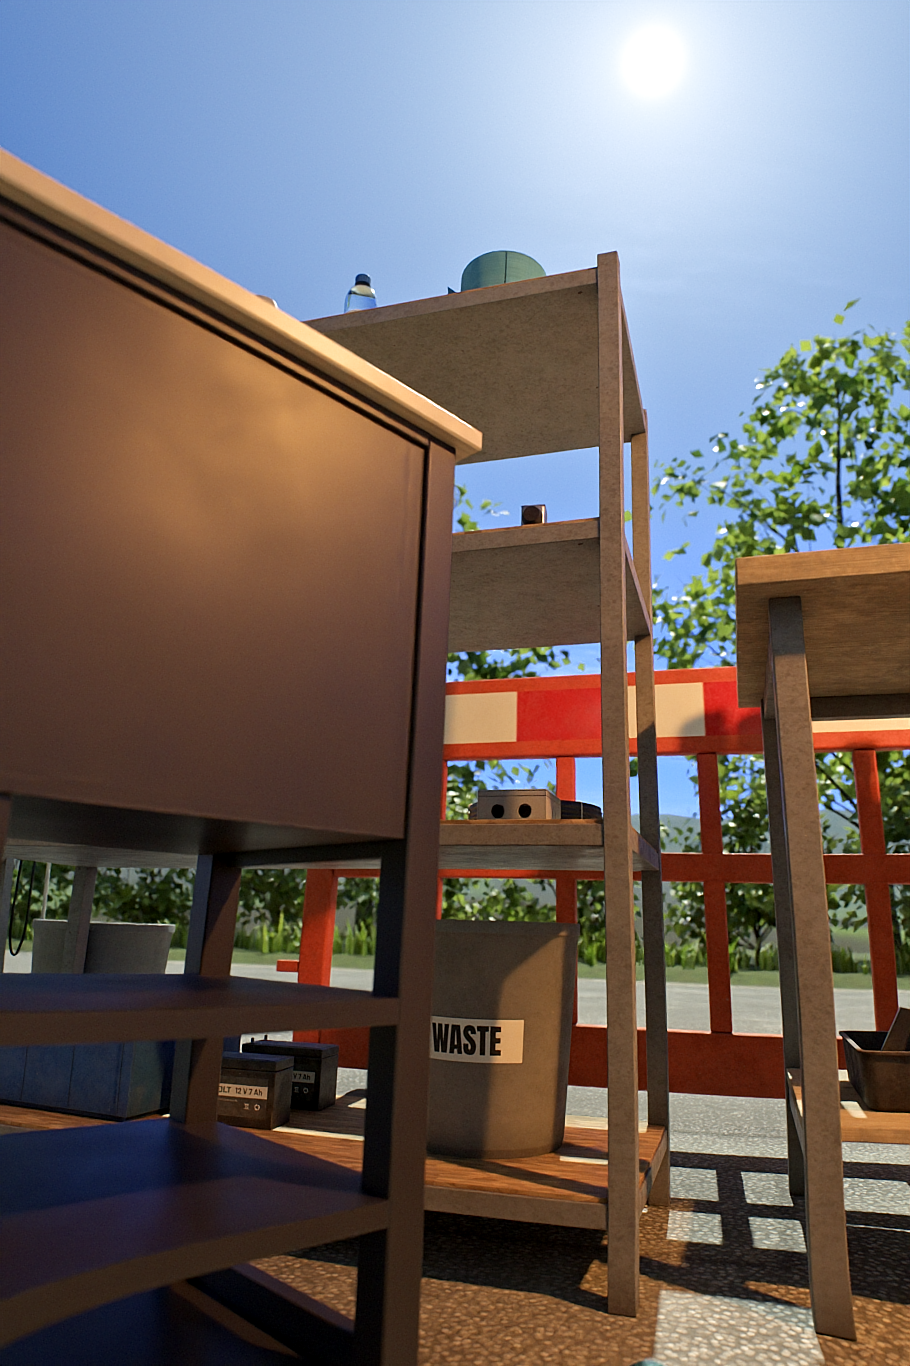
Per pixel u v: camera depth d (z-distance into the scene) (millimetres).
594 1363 805
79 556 533
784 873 1501
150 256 585
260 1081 1248
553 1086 1167
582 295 1332
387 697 694
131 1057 1239
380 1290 589
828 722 1838
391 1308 586
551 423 1666
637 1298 918
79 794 507
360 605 691
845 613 1168
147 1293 739
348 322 1422
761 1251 1104
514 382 1546
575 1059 1786
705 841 1843
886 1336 888
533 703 2036
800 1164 1366
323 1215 563
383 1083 635
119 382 573
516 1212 969
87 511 542
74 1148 693
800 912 1003
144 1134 757
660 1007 1383
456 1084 1136
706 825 1852
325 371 704
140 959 1812
